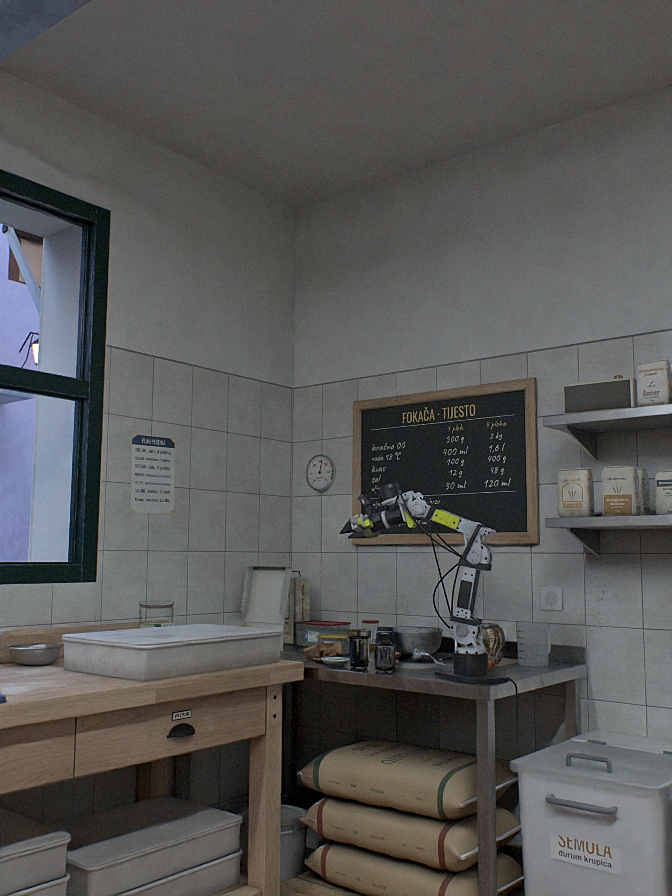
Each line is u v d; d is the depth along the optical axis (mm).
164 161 3499
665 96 3035
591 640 3013
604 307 3102
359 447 3713
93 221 3209
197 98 3130
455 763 2849
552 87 3042
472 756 2950
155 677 2426
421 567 3484
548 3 2581
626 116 3119
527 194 3344
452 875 2677
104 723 2303
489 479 3310
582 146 3217
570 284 3194
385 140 3438
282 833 3177
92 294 3184
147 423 3337
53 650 2716
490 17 2650
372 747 3079
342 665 2908
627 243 3071
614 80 2995
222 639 2627
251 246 3867
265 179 3801
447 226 3565
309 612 3712
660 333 2966
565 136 3265
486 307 3410
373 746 3096
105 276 3231
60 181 3106
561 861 2387
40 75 2986
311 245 4038
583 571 3056
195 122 3304
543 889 2415
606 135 3161
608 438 3045
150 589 3292
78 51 2842
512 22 2674
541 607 3133
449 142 3451
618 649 2951
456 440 3420
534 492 3175
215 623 3539
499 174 3432
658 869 2232
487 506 3304
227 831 2753
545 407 3209
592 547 2966
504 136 3399
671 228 2976
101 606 3117
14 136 2973
